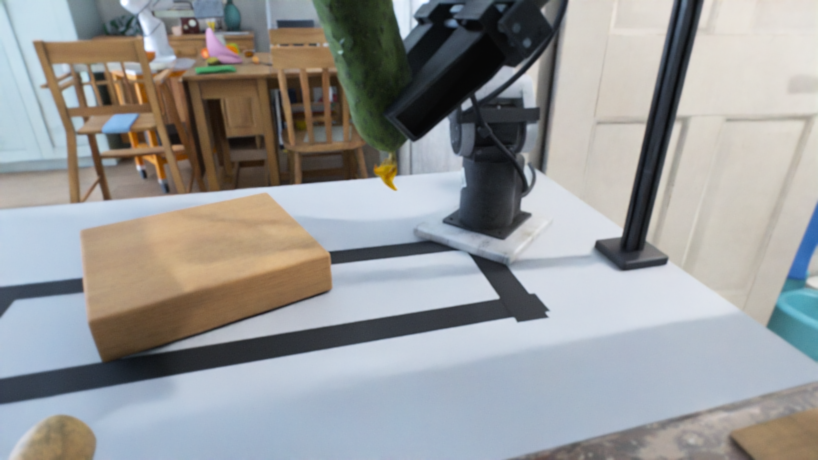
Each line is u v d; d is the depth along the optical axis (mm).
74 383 390
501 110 544
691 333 453
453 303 494
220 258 476
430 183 798
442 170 1789
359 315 475
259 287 458
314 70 2200
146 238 513
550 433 350
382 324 462
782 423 211
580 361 418
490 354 425
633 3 1099
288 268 467
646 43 1138
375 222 664
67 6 2827
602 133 1236
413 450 336
